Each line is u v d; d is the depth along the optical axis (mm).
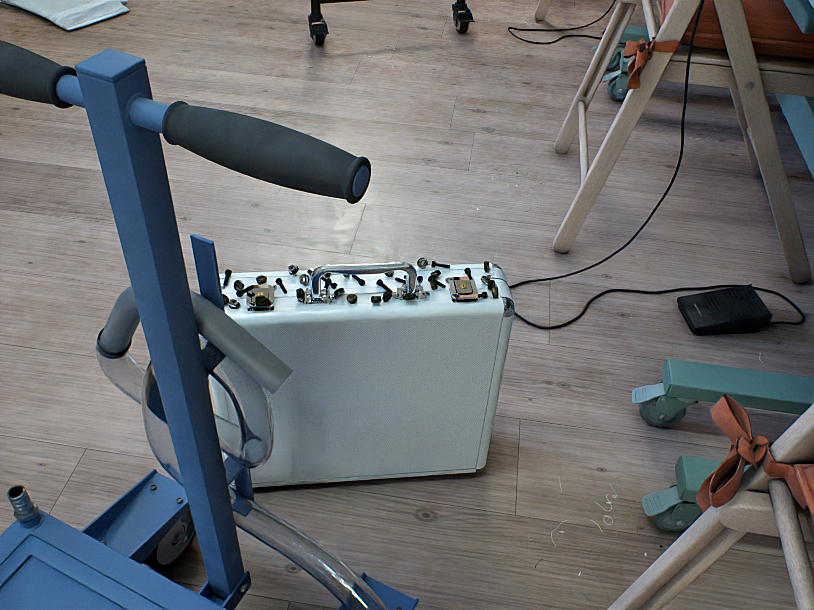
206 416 692
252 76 2219
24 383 1324
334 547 1118
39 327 1426
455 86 2228
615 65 2330
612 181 1885
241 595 903
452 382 1056
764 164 1449
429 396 1071
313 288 942
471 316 973
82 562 889
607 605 1070
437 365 1029
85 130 1956
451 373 1043
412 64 2324
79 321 1442
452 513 1169
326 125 2028
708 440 1296
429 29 2526
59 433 1248
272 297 949
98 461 1211
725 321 1472
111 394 1314
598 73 1812
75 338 1409
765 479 683
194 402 664
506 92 2214
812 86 1360
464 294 968
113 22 2457
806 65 1351
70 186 1769
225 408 1038
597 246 1686
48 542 905
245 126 442
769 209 1824
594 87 1837
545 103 2174
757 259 1676
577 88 2253
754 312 1478
